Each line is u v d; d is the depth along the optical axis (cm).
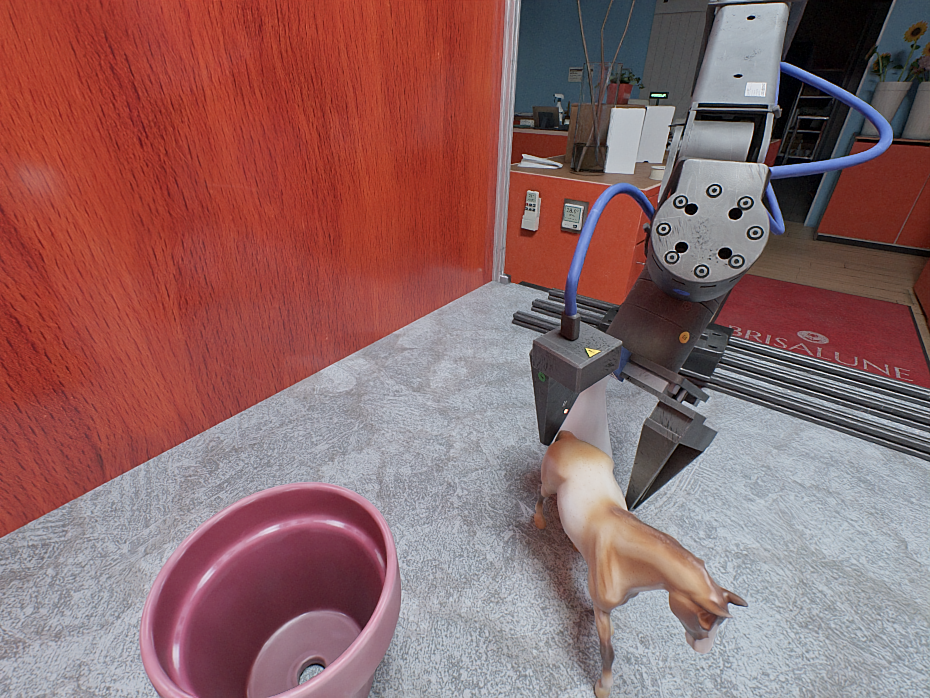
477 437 55.4
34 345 39.9
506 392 63.7
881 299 306.6
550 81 563.5
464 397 62.5
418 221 74.9
